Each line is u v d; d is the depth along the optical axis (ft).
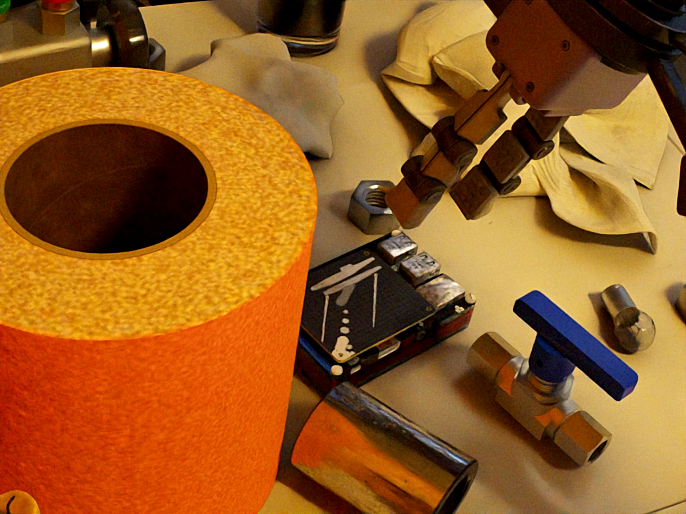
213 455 1.353
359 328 1.781
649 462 1.743
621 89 1.474
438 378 1.828
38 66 1.744
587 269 2.078
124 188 1.483
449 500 1.598
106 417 1.221
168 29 2.524
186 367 1.204
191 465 1.339
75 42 1.755
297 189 1.352
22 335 1.132
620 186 2.129
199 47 2.481
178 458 1.315
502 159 1.656
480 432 1.752
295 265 1.263
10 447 1.285
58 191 1.447
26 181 1.379
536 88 1.394
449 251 2.066
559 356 1.635
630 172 2.291
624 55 1.331
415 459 1.505
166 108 1.444
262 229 1.290
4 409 1.235
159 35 2.501
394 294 1.849
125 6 1.816
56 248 1.224
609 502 1.674
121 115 1.422
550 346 1.648
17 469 1.314
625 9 1.298
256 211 1.312
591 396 1.837
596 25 1.315
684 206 1.305
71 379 1.172
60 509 1.352
